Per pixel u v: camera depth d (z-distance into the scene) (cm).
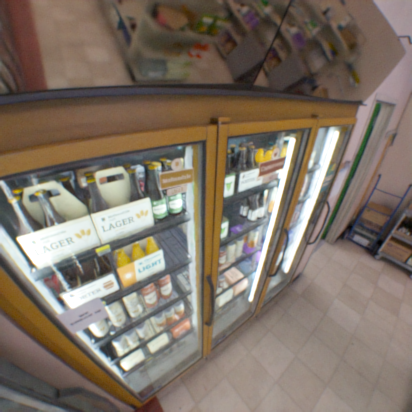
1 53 19.4
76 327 52.6
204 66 37.4
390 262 243.2
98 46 24.9
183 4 26.0
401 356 145.2
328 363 146.7
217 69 39.7
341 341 161.4
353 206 249.5
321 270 235.6
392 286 209.6
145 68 31.4
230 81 44.7
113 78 30.0
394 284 211.9
